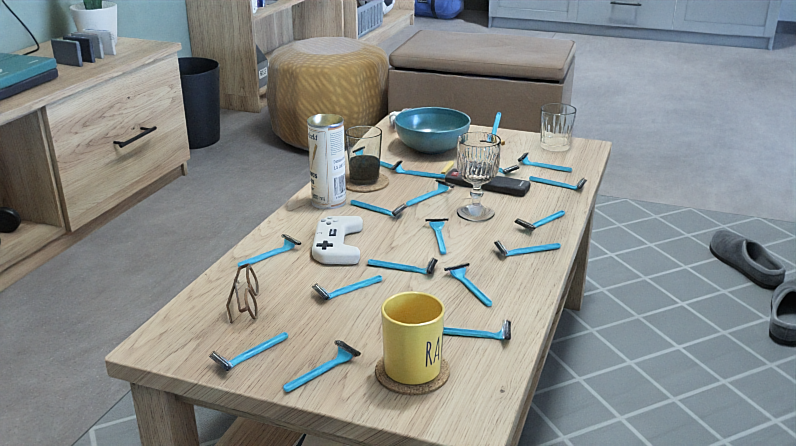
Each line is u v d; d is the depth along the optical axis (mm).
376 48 2950
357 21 4013
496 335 1131
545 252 1357
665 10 4370
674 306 1987
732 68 3971
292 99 2807
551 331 1643
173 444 1143
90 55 2313
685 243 2288
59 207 2190
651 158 2890
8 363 1782
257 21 3750
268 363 1075
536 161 1726
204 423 1595
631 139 3066
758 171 2783
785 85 3711
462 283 1265
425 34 2917
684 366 1766
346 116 2814
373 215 1485
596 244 2282
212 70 2872
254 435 1361
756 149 2973
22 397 1676
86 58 2323
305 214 1489
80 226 2253
